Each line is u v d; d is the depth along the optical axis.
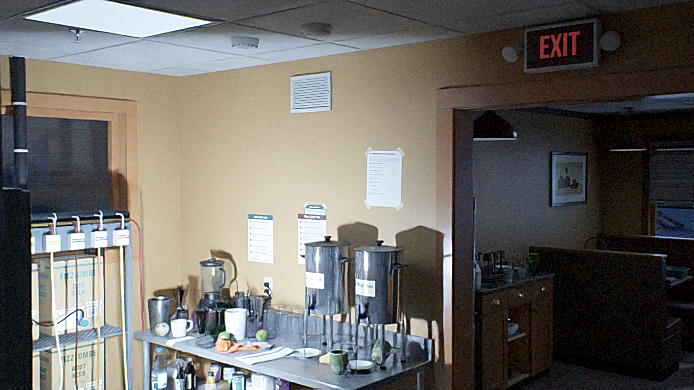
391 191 3.452
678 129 7.511
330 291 3.367
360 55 3.561
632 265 6.042
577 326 6.376
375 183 3.517
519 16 2.765
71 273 3.719
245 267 4.191
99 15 2.749
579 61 2.769
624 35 2.699
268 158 4.033
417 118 3.340
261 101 4.059
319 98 3.750
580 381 5.944
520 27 2.980
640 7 2.628
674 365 6.217
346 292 3.416
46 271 3.678
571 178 7.357
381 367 3.152
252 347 3.498
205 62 3.960
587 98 2.781
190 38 3.222
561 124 7.164
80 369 3.772
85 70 4.081
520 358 5.812
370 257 3.153
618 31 2.713
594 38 2.729
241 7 2.600
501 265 5.757
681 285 7.304
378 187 3.505
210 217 4.398
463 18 2.794
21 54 3.701
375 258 3.146
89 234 3.608
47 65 3.912
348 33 3.099
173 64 4.021
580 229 7.587
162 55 3.703
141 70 4.278
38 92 3.877
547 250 6.544
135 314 4.363
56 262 3.657
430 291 3.317
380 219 3.504
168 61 3.909
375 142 3.512
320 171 3.766
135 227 4.331
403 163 3.401
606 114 7.844
